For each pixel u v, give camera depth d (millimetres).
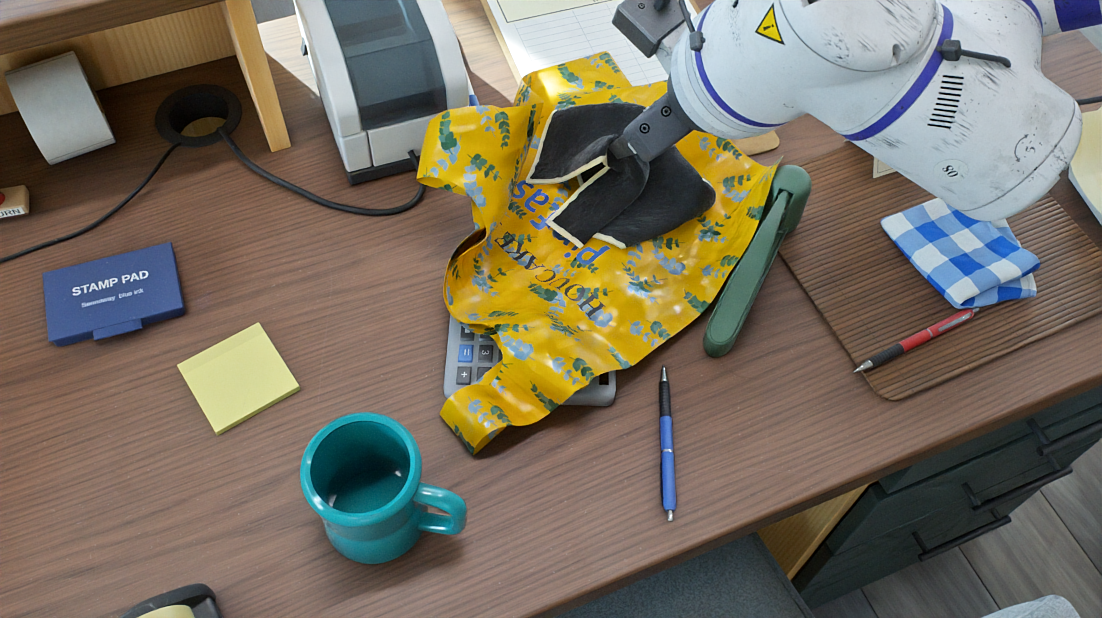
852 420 842
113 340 860
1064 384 867
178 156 971
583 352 808
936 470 976
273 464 804
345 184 959
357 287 897
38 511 777
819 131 1016
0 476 791
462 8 1096
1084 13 671
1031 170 628
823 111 632
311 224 932
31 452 802
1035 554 1562
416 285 900
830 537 1127
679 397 848
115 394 832
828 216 953
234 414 818
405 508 696
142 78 1023
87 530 770
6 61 945
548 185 950
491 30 1079
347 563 763
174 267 884
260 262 908
